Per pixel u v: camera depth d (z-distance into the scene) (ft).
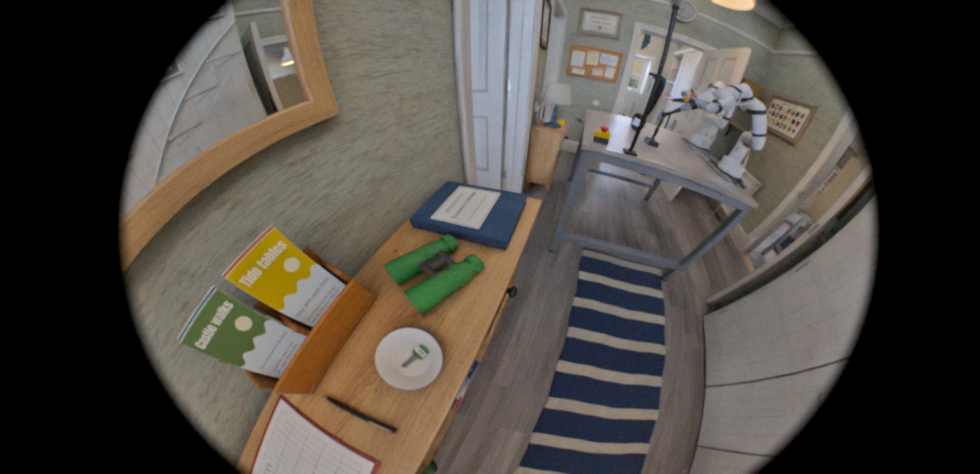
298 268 0.691
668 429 1.701
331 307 0.770
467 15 1.109
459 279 1.087
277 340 0.551
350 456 0.402
